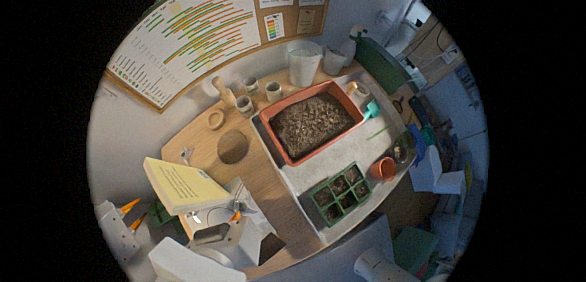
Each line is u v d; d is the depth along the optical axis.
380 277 0.201
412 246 0.543
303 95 0.321
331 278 0.328
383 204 1.024
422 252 0.404
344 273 0.331
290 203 0.337
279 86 0.369
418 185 0.961
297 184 0.347
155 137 0.320
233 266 0.118
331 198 0.296
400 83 0.329
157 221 0.545
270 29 0.250
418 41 0.239
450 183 0.491
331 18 0.269
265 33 0.258
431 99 1.300
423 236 0.520
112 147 0.147
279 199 0.340
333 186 0.302
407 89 0.449
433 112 1.328
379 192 0.328
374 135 0.368
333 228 0.317
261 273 0.285
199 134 0.380
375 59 0.366
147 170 0.139
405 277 0.134
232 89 0.417
